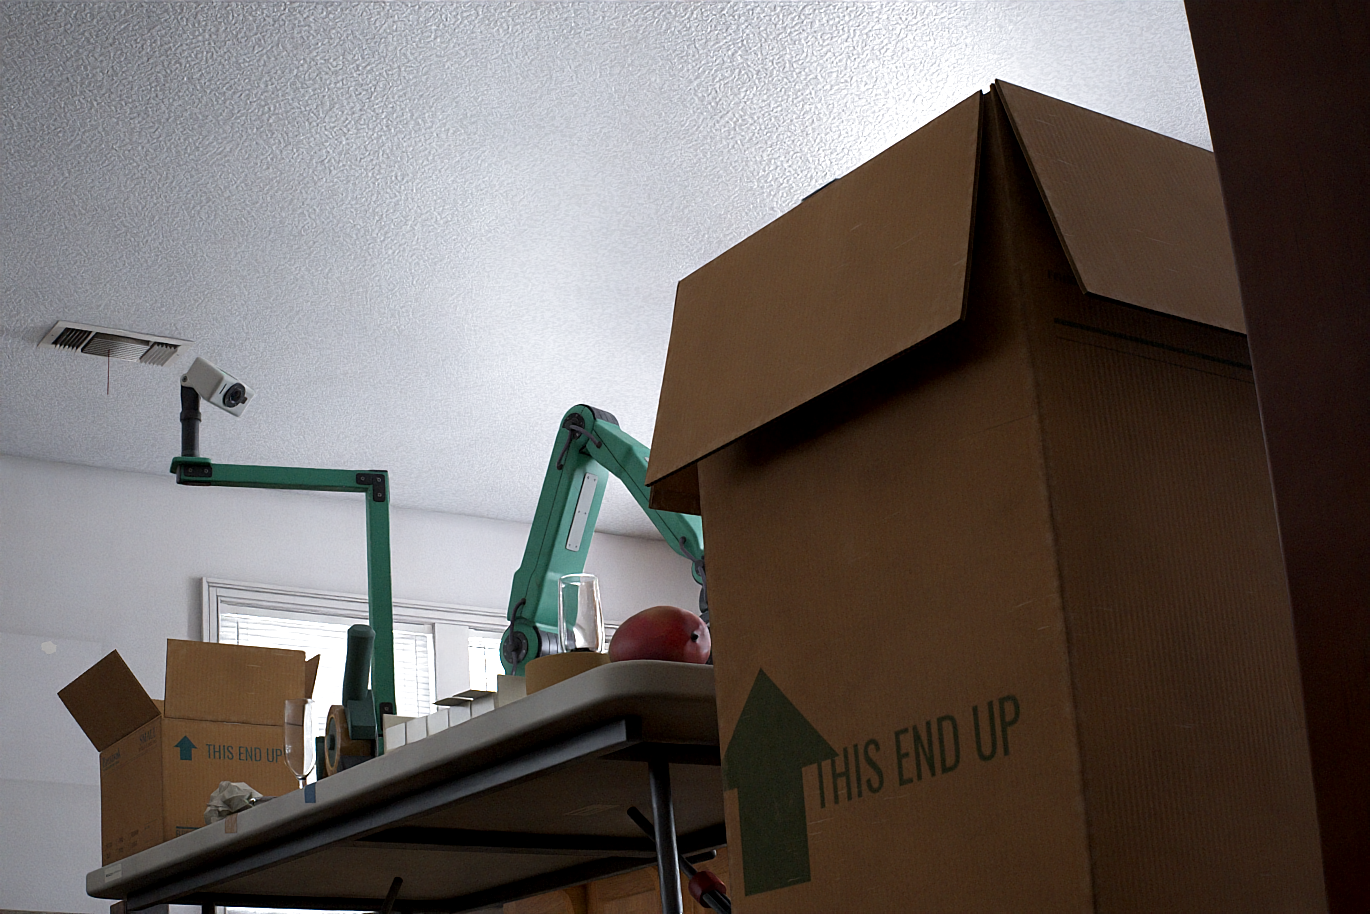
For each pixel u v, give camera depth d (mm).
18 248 5068
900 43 4444
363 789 2740
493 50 4358
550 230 5235
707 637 2405
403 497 7197
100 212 4923
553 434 6690
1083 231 1903
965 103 1998
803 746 2102
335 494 7114
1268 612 1991
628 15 4262
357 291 5504
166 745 3423
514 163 4868
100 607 6536
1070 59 4549
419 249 5284
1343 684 362
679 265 5498
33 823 6187
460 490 7167
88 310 5473
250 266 5297
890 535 2030
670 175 4988
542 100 4585
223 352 5832
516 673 3124
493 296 5605
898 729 1984
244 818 3057
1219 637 1936
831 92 4640
